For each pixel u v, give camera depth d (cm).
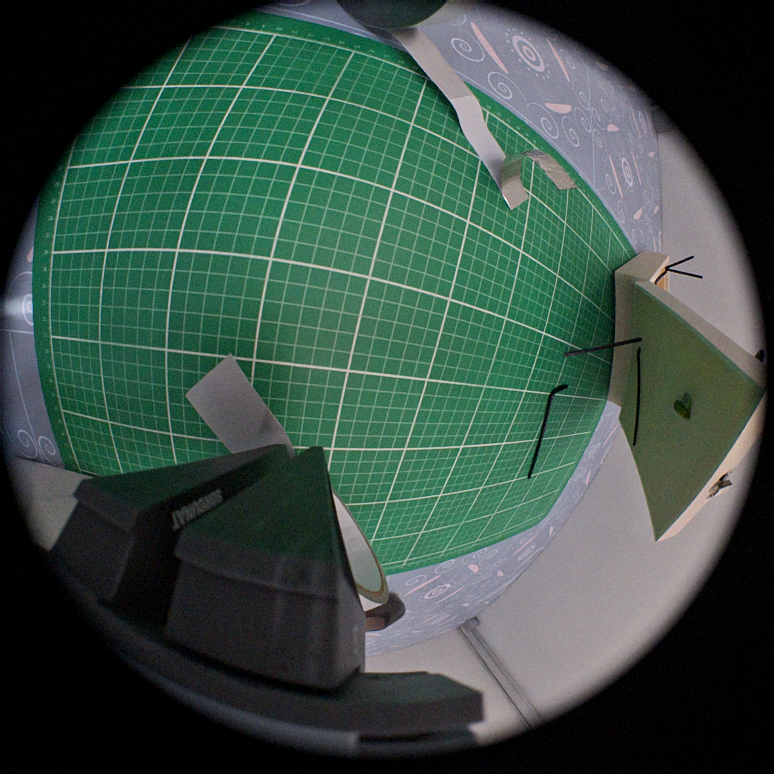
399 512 21.2
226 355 12.6
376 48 7.7
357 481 18.3
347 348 14.8
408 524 22.3
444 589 34.4
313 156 10.4
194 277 10.7
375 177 11.9
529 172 14.4
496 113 11.8
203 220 9.8
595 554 36.1
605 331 24.4
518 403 21.6
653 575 21.2
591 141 15.3
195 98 6.2
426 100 10.4
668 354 13.5
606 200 18.7
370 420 16.9
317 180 11.0
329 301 13.6
